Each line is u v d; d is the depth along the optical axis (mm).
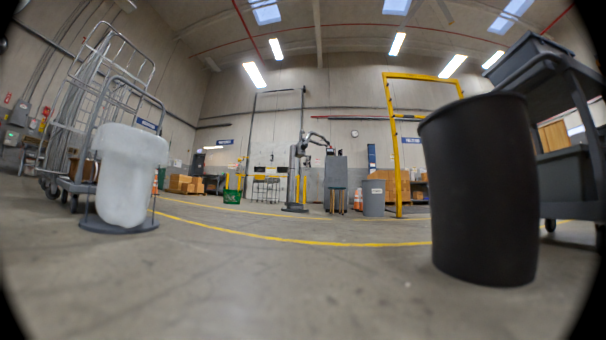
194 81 7862
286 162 6807
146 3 4040
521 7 2413
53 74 1823
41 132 1764
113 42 3338
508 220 254
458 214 381
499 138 291
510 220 250
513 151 264
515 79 386
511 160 265
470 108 356
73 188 499
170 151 6693
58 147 640
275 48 6673
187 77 7303
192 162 7954
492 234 280
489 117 312
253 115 7615
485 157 319
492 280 250
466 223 351
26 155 1420
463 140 378
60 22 1561
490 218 292
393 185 3730
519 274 205
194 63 7631
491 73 605
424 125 552
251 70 4718
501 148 286
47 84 1728
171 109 6564
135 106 4726
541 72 272
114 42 3372
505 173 274
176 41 6117
